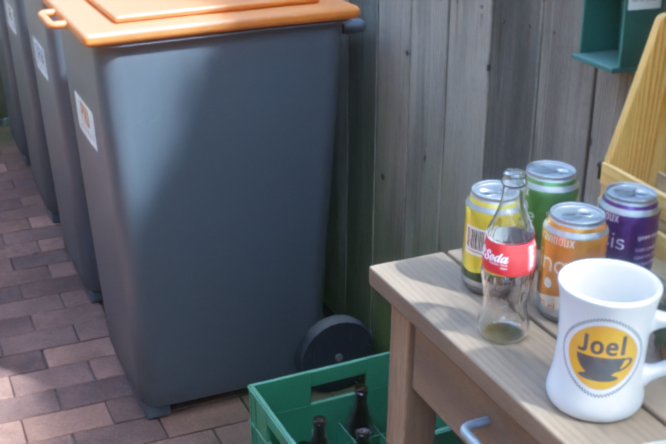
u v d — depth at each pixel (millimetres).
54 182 3043
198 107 2020
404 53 2093
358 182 2437
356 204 2472
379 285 1124
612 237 1027
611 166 1131
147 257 2134
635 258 1027
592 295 877
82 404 2429
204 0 2029
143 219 2090
